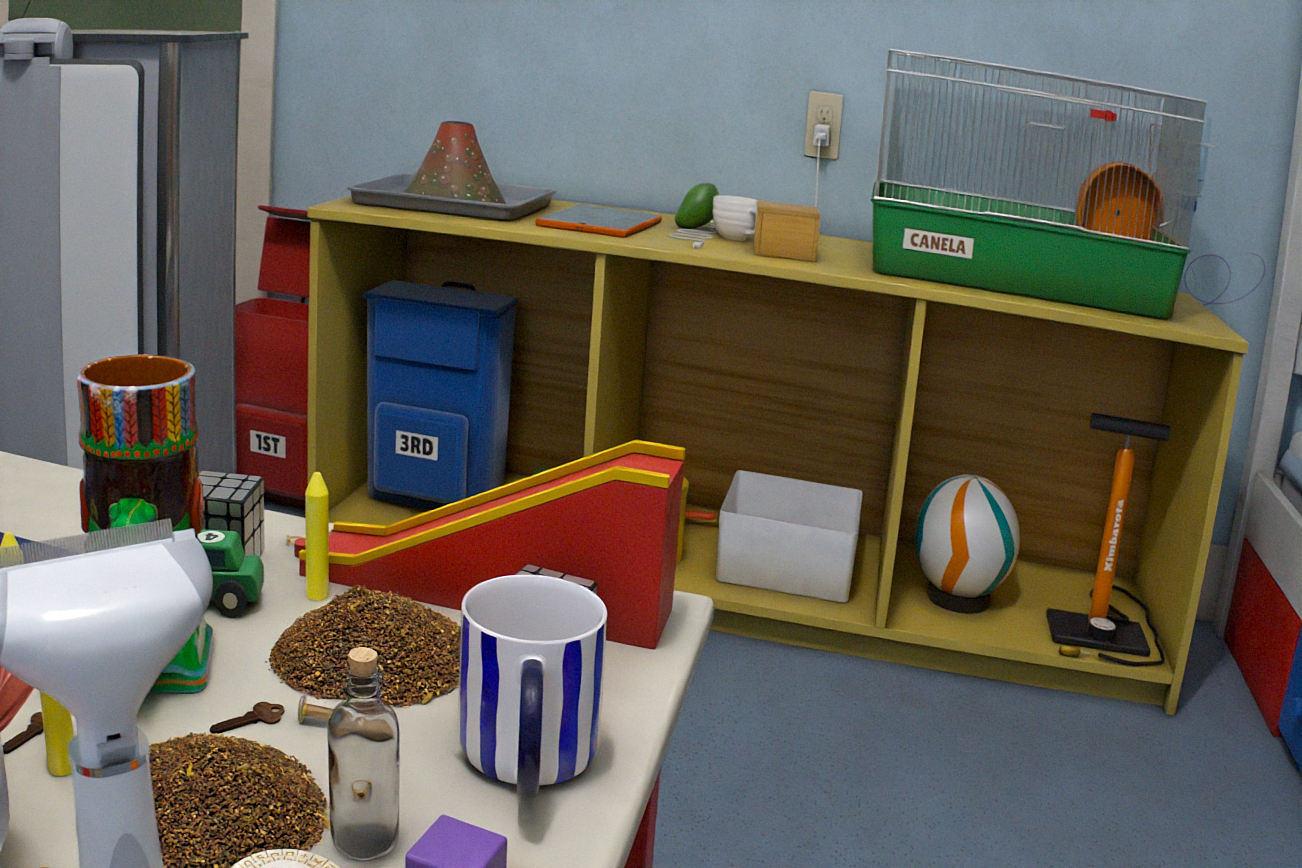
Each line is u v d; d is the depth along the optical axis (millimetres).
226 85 1884
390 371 2375
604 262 2083
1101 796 1784
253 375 2516
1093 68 2260
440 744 749
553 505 890
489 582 755
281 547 997
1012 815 1726
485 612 756
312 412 2268
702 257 2037
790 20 2368
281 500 2568
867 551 2451
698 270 2494
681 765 1793
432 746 746
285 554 985
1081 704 2062
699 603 981
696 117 2452
